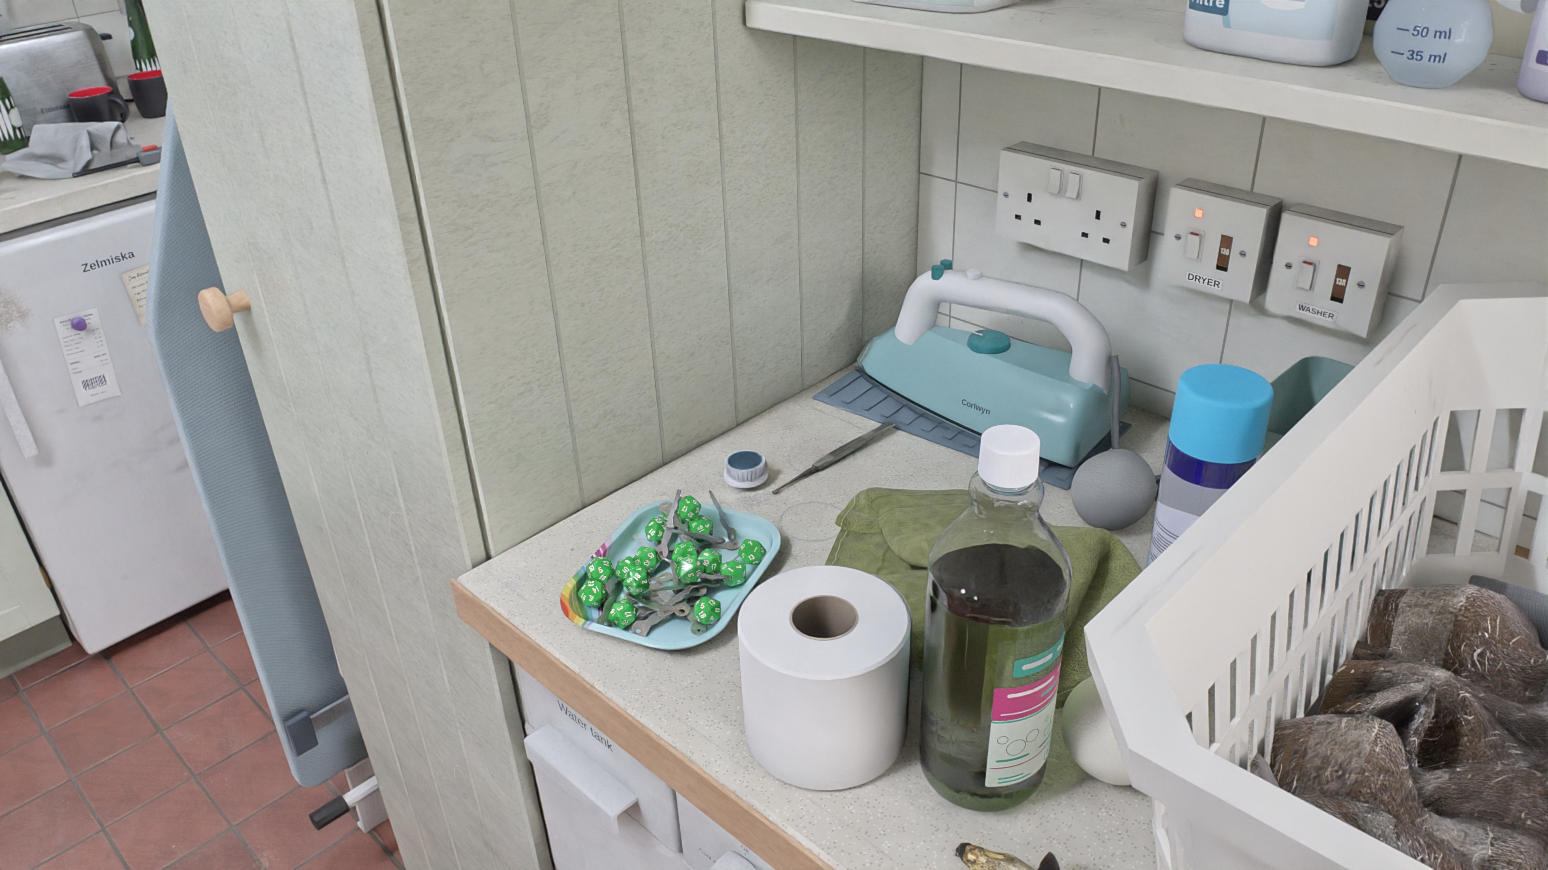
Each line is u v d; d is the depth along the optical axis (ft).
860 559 3.007
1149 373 3.614
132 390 6.644
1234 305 3.314
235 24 2.788
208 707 6.777
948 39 2.665
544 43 2.690
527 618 2.880
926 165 3.918
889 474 3.404
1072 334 3.274
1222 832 1.368
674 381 3.417
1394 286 2.964
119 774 6.317
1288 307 3.082
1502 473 2.661
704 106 3.129
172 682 6.972
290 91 2.708
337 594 4.128
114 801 6.146
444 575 3.251
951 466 3.431
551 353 3.032
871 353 3.823
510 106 2.682
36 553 6.820
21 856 5.821
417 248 2.647
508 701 3.382
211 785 6.237
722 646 2.767
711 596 2.933
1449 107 2.004
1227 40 2.360
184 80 3.196
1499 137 1.934
